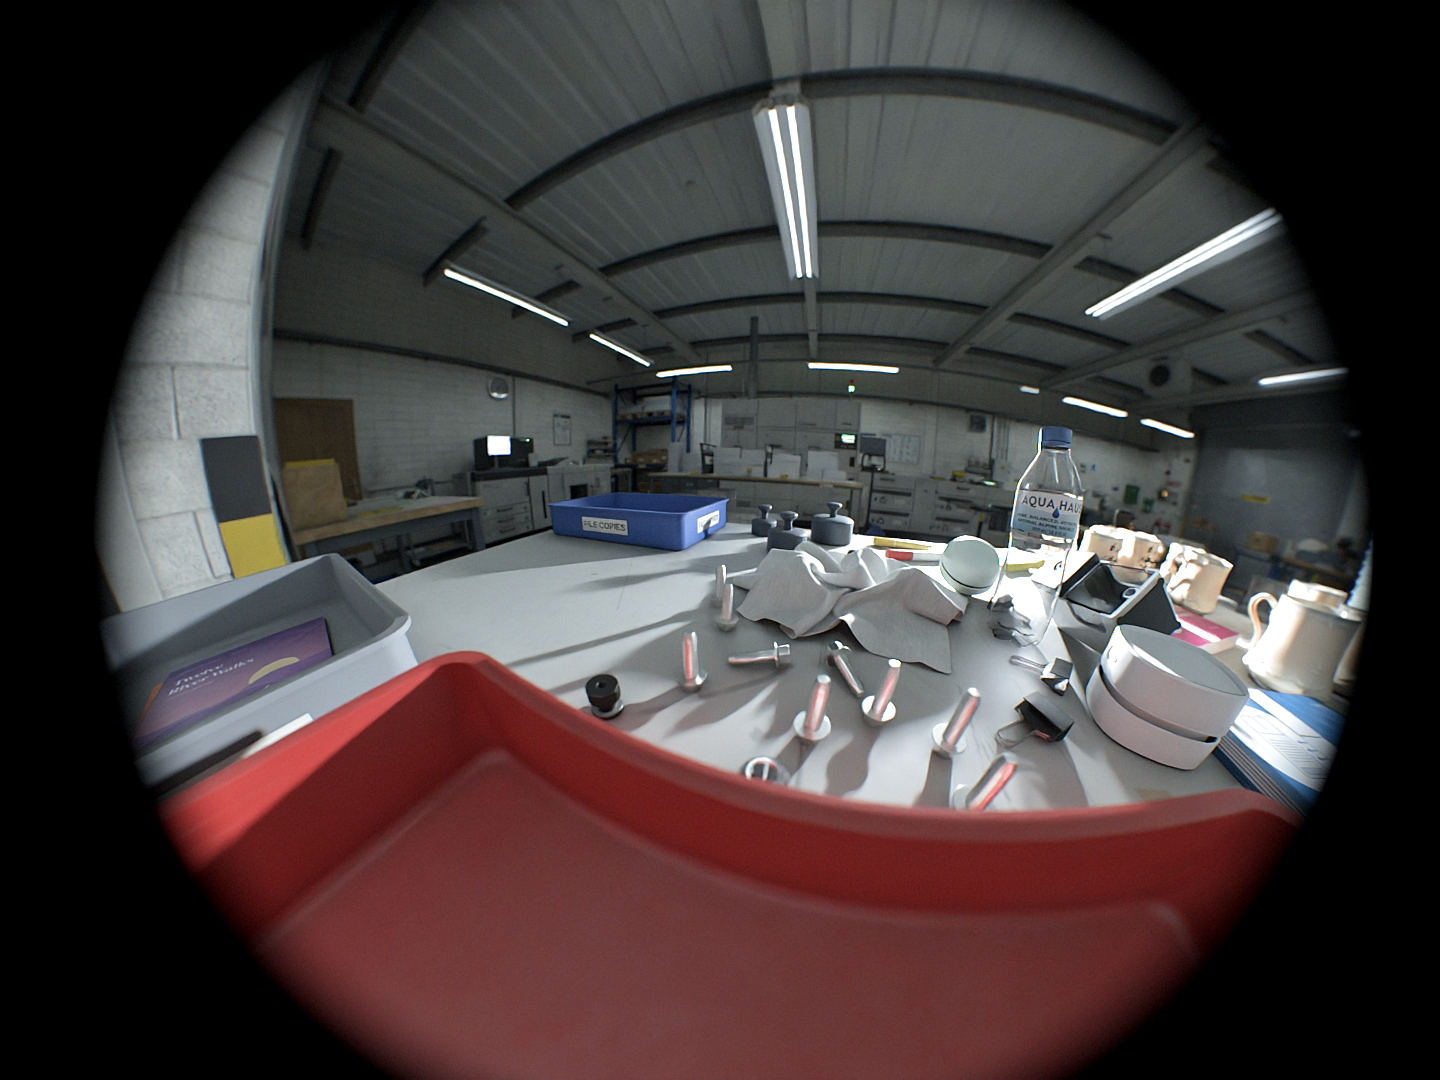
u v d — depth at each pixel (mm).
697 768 67
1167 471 3035
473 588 288
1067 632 201
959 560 309
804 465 4494
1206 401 1685
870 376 5483
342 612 178
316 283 998
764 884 67
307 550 414
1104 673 119
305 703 53
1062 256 1305
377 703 61
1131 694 85
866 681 184
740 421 4604
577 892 58
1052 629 219
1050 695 138
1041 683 152
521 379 3927
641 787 68
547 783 97
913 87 586
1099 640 149
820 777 116
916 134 931
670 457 3324
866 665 201
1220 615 158
